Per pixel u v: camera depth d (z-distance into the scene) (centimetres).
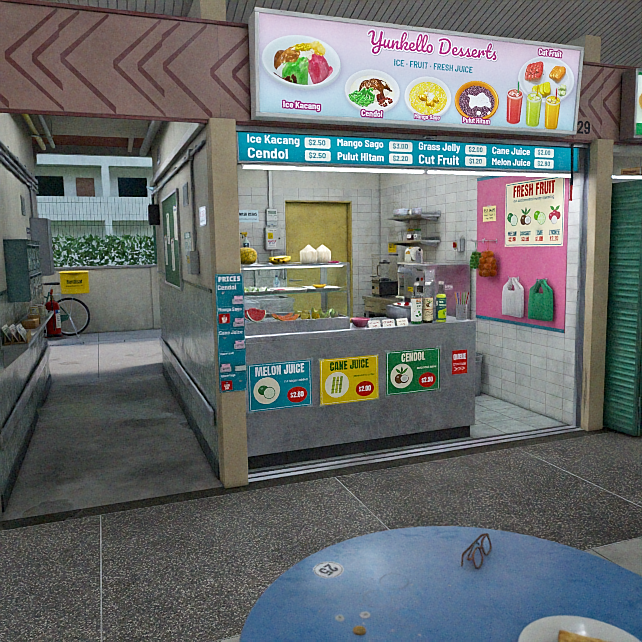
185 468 405.7
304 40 346.3
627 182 440.1
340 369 413.2
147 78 334.5
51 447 454.5
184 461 419.0
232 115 352.9
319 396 410.1
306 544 299.0
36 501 356.8
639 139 451.7
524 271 524.9
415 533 151.6
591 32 480.2
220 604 250.0
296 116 351.7
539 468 393.3
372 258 790.4
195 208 412.4
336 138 386.8
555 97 412.8
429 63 375.8
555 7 444.3
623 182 443.4
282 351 397.3
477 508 335.8
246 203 724.6
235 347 359.3
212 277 366.0
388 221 765.6
